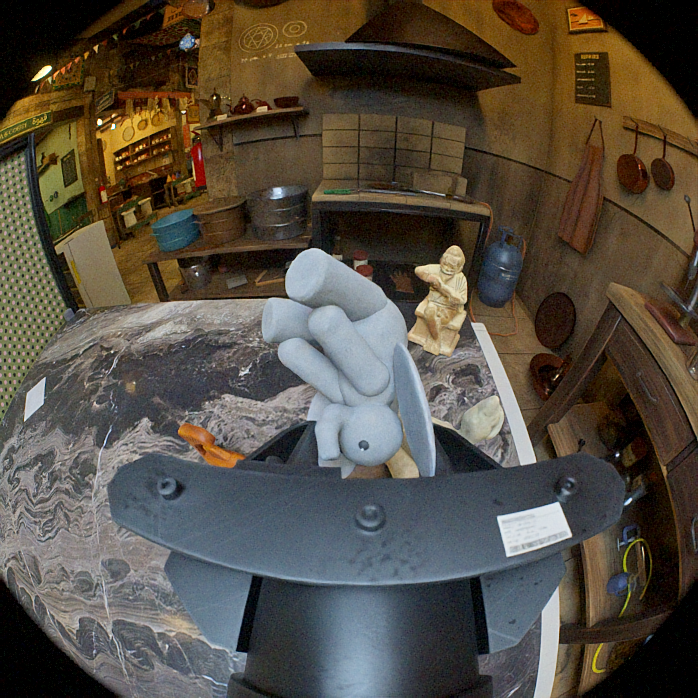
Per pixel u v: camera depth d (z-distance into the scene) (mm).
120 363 420
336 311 104
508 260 1646
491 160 1442
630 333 515
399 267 1935
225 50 857
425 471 88
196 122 4810
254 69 1018
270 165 1542
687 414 260
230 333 485
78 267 1275
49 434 276
